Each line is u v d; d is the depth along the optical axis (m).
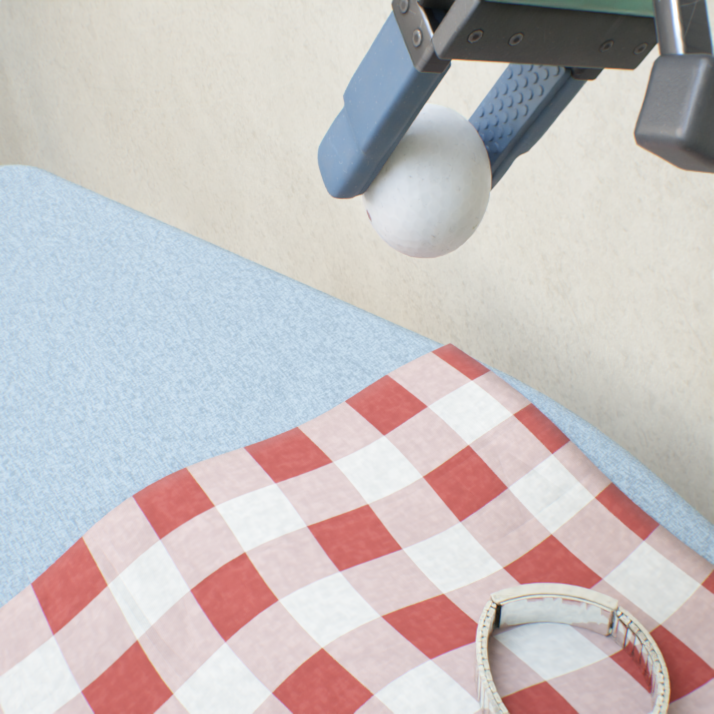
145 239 0.638
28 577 0.485
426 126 0.351
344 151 0.347
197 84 0.951
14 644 0.461
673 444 0.616
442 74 0.320
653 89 0.263
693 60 0.254
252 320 0.591
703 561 0.482
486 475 0.516
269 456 0.526
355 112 0.338
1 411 0.551
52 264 0.625
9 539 0.499
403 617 0.467
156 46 0.993
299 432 0.536
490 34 0.297
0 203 0.663
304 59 0.792
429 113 0.354
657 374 0.607
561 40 0.312
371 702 0.441
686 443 0.607
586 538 0.491
